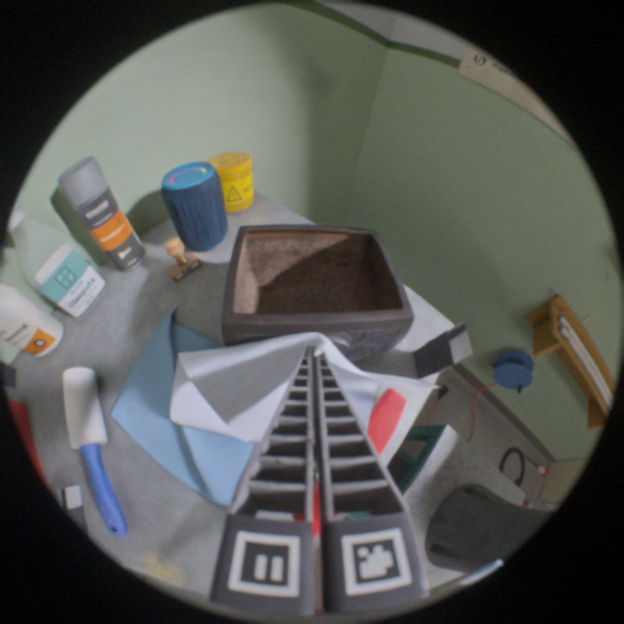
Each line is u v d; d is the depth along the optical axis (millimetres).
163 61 139
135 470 165
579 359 410
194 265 308
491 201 547
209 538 143
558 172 295
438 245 837
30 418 138
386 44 340
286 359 129
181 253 273
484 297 808
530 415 889
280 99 356
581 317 444
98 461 138
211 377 118
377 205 922
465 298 894
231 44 179
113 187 240
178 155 302
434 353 236
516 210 492
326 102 447
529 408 876
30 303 154
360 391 223
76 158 151
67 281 192
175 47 130
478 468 358
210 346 258
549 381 692
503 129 349
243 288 231
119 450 172
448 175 604
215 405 111
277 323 143
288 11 158
